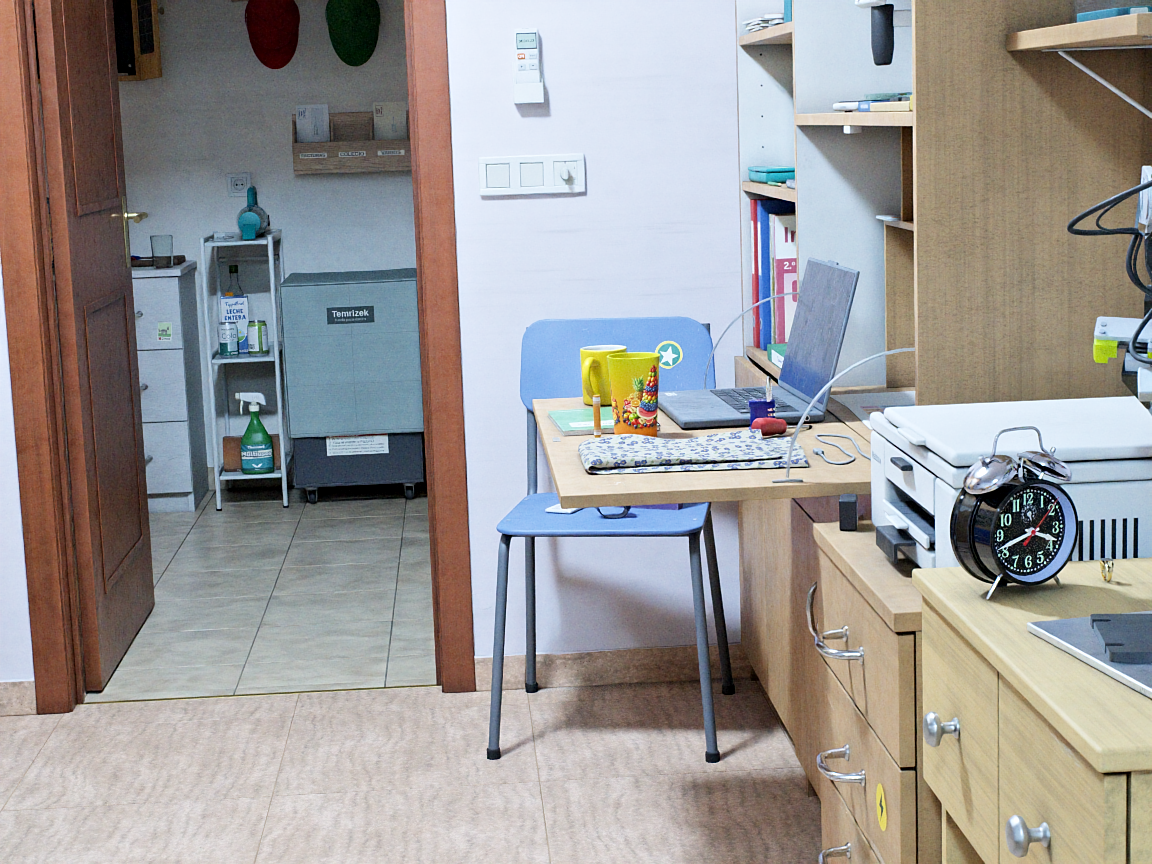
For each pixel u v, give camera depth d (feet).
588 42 13.457
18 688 13.873
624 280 13.716
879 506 8.079
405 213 22.026
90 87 14.984
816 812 11.418
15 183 13.345
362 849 11.098
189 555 18.940
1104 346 6.174
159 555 18.990
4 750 13.131
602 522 12.520
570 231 13.643
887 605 6.995
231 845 11.236
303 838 11.304
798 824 11.237
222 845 11.241
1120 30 6.789
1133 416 7.466
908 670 6.927
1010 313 8.367
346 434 20.896
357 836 11.303
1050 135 8.264
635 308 13.750
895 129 11.117
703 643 12.333
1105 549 6.916
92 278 14.711
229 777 12.414
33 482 13.655
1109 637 5.541
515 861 10.834
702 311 13.781
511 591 14.001
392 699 13.963
